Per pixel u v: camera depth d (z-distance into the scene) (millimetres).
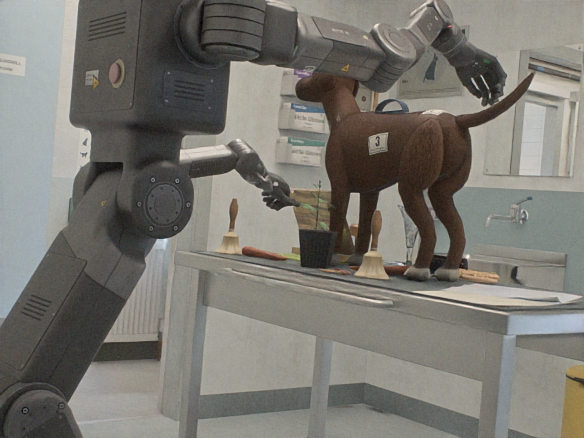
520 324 1564
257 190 4074
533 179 3787
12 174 4644
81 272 1381
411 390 4290
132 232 1443
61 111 4846
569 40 3683
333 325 2011
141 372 4861
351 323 1962
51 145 4765
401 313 1838
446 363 1730
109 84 1446
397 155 2148
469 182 4075
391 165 2180
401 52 1523
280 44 1360
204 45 1349
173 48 1386
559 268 3609
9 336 1429
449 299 1695
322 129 4186
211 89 1433
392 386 4396
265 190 2098
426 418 4191
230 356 4037
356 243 2379
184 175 1440
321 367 2753
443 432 4084
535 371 3718
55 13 4735
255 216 4076
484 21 4061
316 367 2770
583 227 3574
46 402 1291
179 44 1391
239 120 3990
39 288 1453
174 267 3985
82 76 1533
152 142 1439
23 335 1395
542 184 3748
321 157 4193
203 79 1422
